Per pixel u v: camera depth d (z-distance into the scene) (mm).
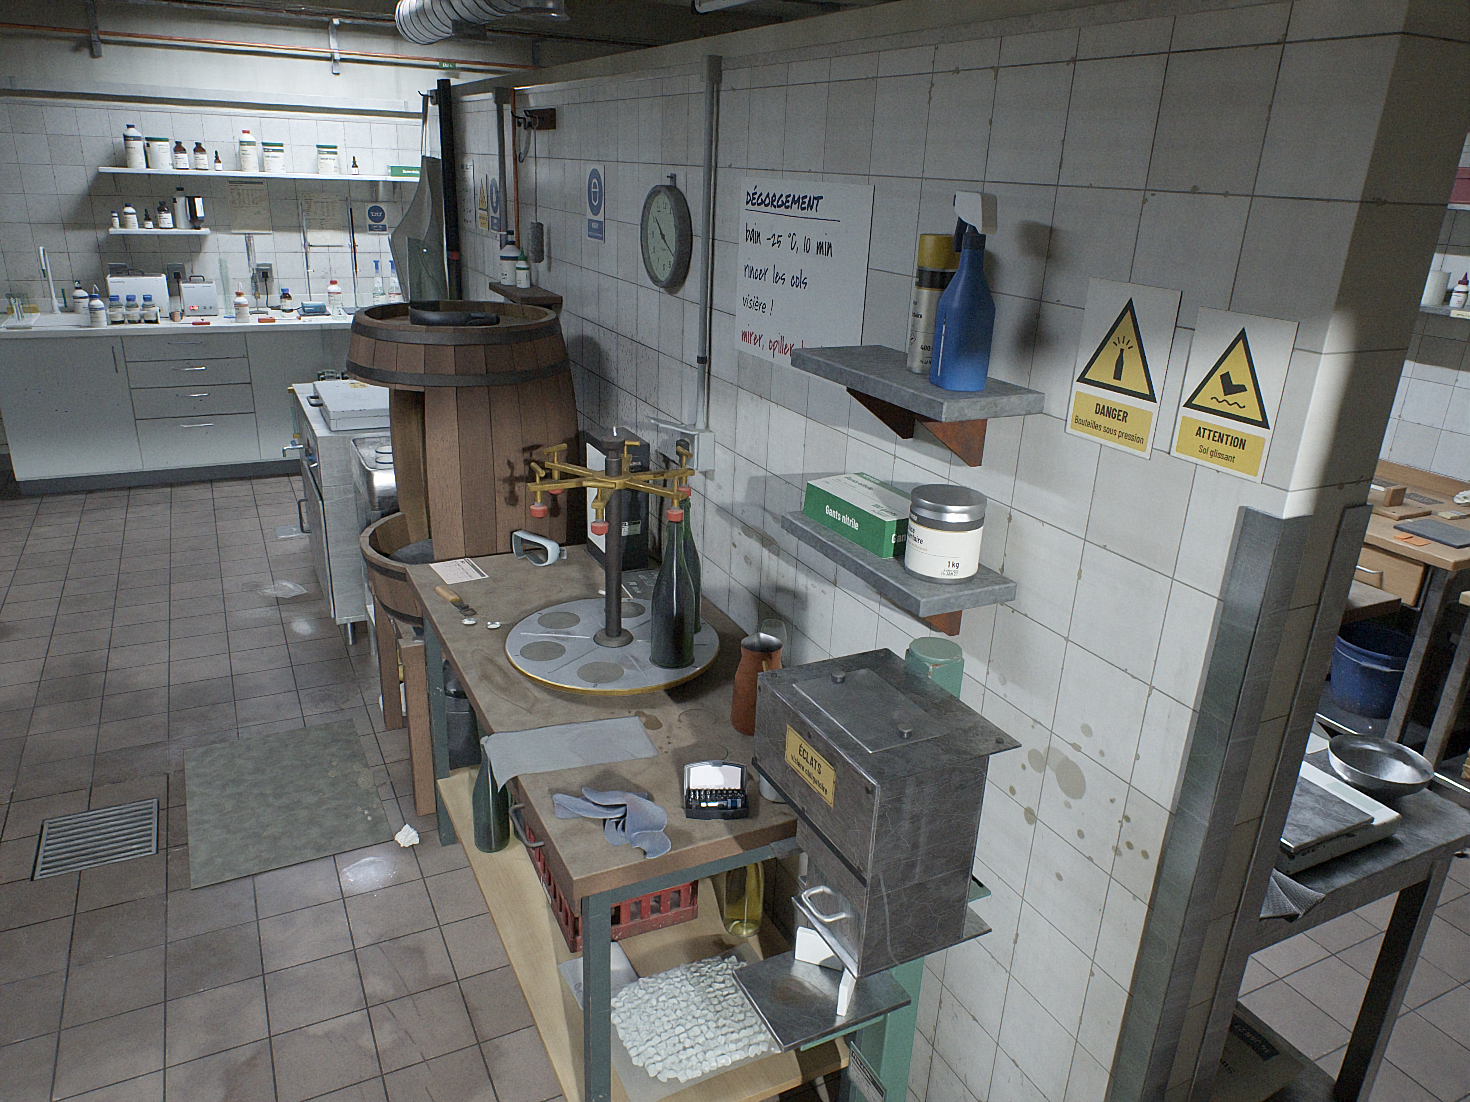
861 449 1908
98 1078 2167
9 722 3456
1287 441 1146
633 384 2894
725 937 2320
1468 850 3118
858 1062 1584
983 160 1522
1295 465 1142
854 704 1218
